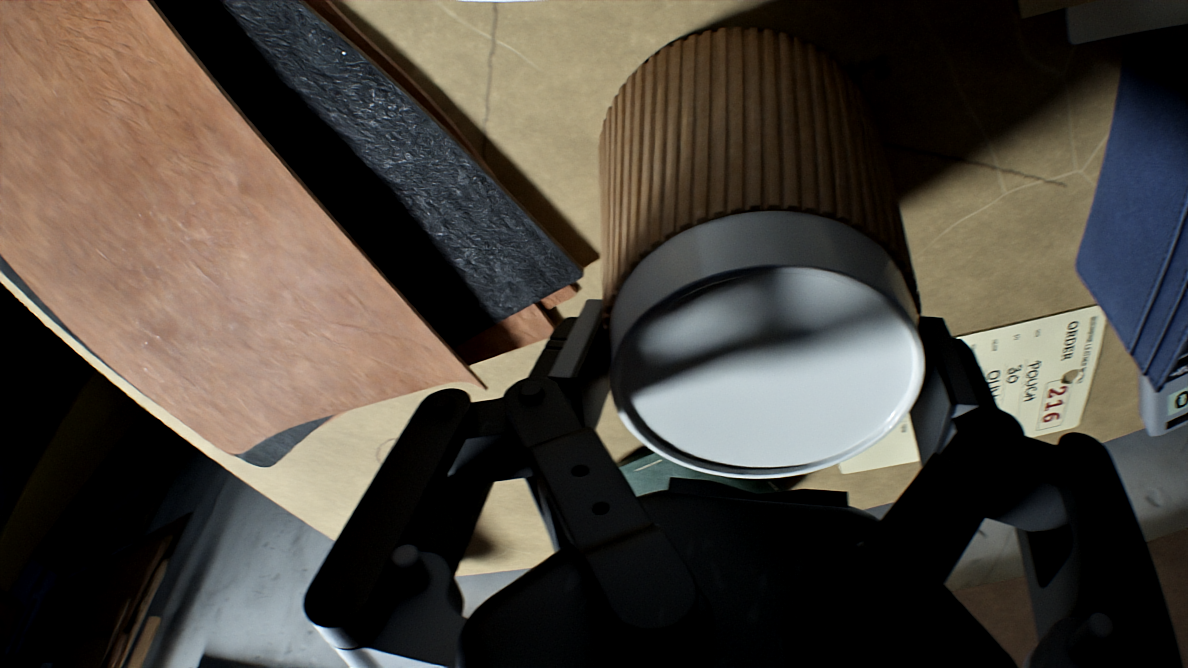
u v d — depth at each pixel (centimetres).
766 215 11.0
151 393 36.8
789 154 12.0
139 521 150.6
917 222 20.5
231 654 72.2
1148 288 14.8
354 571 8.7
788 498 9.3
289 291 26.9
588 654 7.4
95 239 25.9
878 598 6.6
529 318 26.7
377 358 29.7
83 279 28.5
